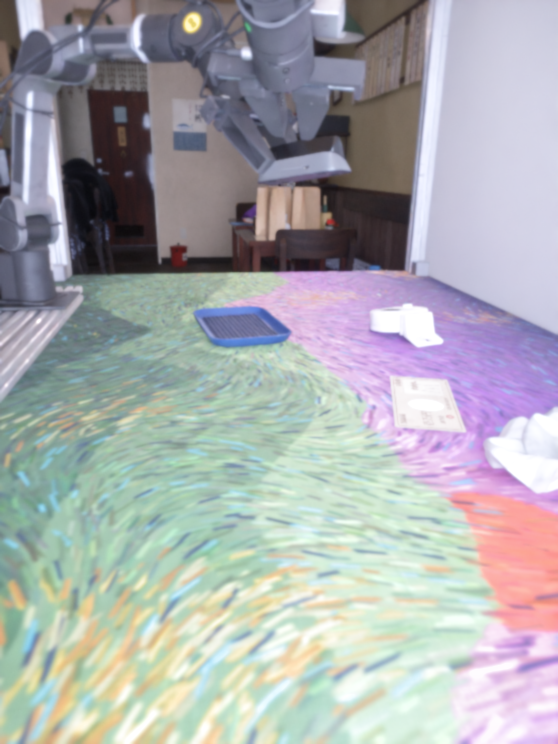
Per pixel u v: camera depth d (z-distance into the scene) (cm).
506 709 29.2
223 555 40.5
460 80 127.9
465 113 126.2
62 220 134.6
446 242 138.1
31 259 95.7
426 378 75.6
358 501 47.4
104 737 27.5
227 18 573.0
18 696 29.5
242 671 31.2
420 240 150.2
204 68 71.9
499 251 114.3
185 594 36.8
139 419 62.1
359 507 46.5
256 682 30.6
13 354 73.3
